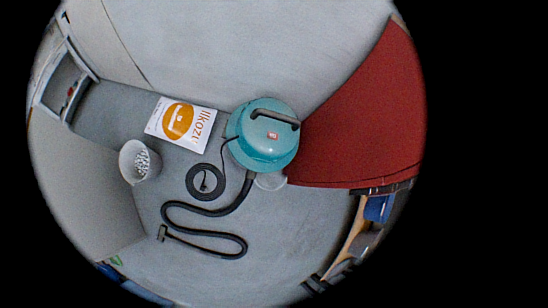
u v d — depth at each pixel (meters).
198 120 0.690
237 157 0.412
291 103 0.526
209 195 0.591
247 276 0.297
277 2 0.196
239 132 0.389
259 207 0.561
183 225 0.504
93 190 0.268
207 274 0.311
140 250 0.343
